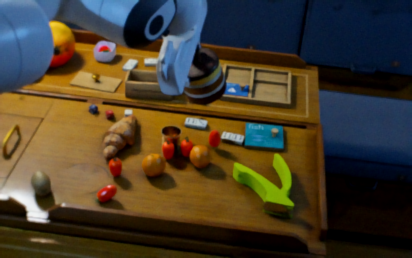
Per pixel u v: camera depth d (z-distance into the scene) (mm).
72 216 1202
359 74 2299
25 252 1214
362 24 2104
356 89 2339
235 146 1444
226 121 1524
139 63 1725
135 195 1284
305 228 1240
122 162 1368
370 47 2150
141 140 1438
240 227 1176
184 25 988
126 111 1498
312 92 1663
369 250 2193
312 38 2158
